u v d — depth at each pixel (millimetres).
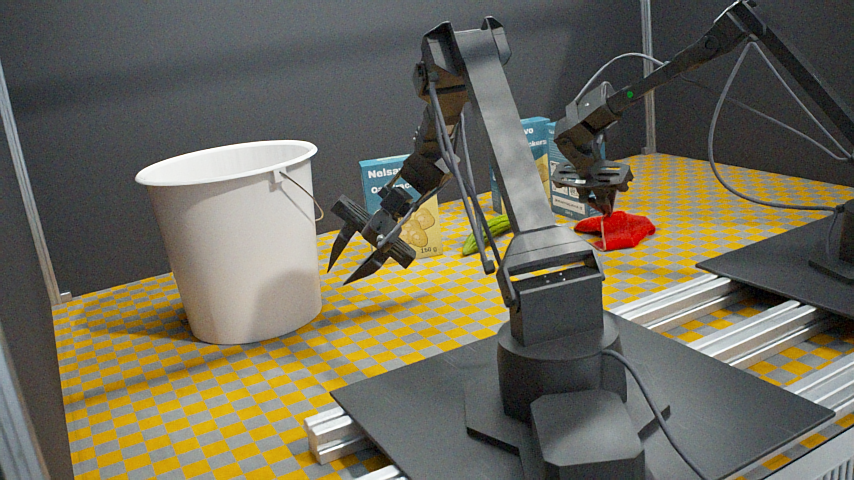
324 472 804
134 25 1391
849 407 784
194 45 1451
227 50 1483
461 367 900
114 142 1419
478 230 818
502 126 805
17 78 1315
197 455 861
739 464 661
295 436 880
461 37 835
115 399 1015
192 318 1164
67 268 1426
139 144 1442
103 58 1377
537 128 1621
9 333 600
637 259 1304
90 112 1387
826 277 1024
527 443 718
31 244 1272
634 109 2013
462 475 696
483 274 1319
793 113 1646
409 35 1661
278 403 960
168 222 1097
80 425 954
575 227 1478
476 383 841
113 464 858
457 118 1005
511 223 784
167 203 1080
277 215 1104
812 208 1053
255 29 1500
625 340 918
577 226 1472
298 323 1176
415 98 1701
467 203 794
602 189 1350
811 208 1053
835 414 718
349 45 1601
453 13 1700
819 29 1538
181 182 1042
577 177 1370
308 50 1561
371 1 1603
